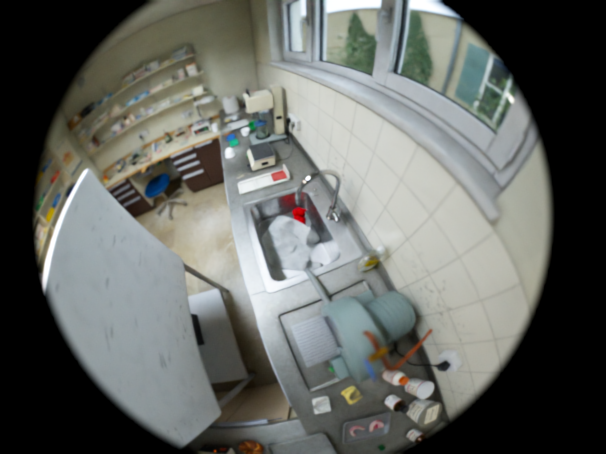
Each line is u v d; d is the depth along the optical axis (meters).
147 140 1.825
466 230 0.291
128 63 0.872
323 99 0.731
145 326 0.381
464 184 0.261
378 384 0.452
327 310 0.456
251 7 0.955
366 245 0.812
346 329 0.370
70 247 0.187
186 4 0.584
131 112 1.390
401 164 0.461
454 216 0.323
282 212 1.162
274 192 1.070
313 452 0.249
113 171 1.664
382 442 0.230
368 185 0.669
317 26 0.611
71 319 0.114
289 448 0.271
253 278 0.771
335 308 0.450
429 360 0.429
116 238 0.402
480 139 0.241
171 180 2.344
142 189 1.917
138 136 1.674
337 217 0.855
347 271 0.775
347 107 0.597
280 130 1.383
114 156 1.660
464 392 0.183
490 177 0.250
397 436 0.233
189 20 0.855
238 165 1.244
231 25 1.124
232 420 0.427
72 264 0.181
